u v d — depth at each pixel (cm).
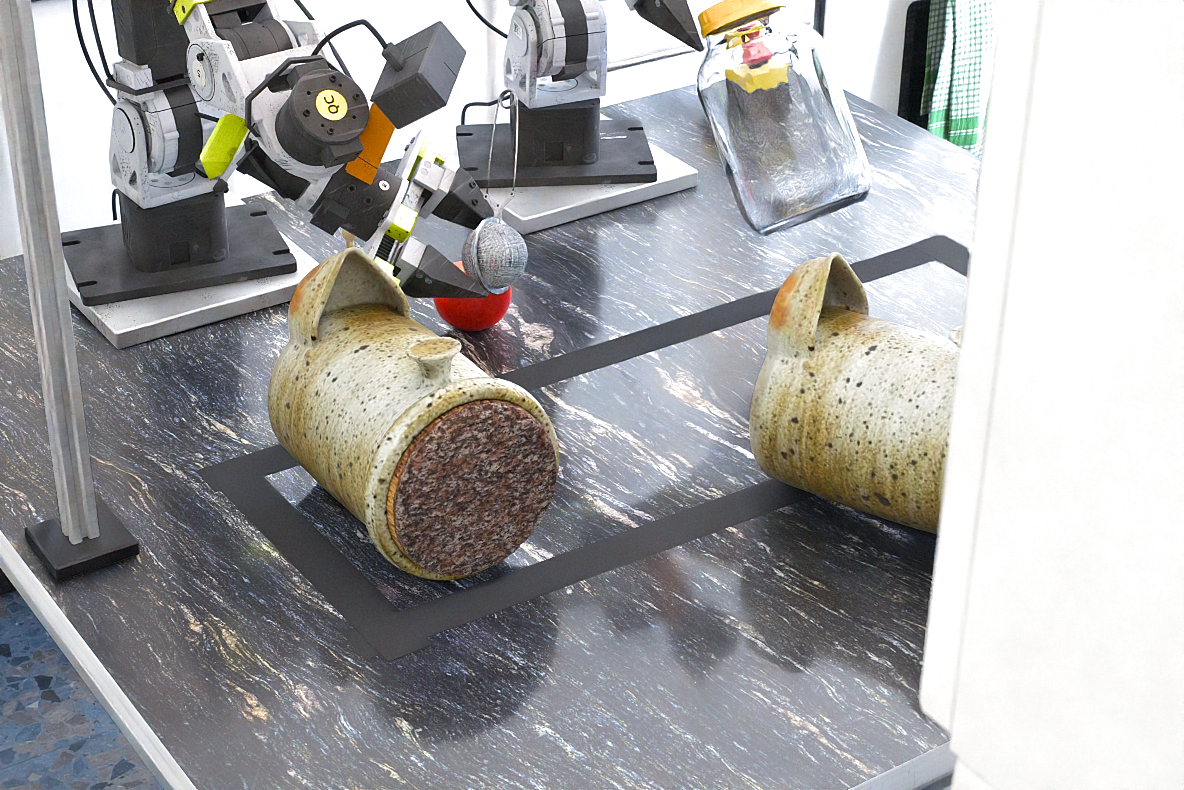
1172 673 41.7
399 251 154.9
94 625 136.7
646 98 214.8
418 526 135.7
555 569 142.7
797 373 143.9
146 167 169.9
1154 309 39.4
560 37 186.4
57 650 280.6
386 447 134.0
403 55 147.5
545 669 133.3
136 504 149.1
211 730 127.7
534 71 188.8
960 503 46.3
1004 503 44.7
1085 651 43.8
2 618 286.6
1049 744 45.7
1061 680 44.7
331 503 149.5
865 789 124.7
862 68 330.6
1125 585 42.2
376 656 134.3
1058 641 44.4
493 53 290.7
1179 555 40.6
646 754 126.3
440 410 134.2
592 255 183.8
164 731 127.6
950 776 132.7
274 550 144.4
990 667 46.7
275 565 142.8
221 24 154.3
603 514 148.7
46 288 132.9
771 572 142.7
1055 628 44.4
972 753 48.2
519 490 139.1
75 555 141.5
